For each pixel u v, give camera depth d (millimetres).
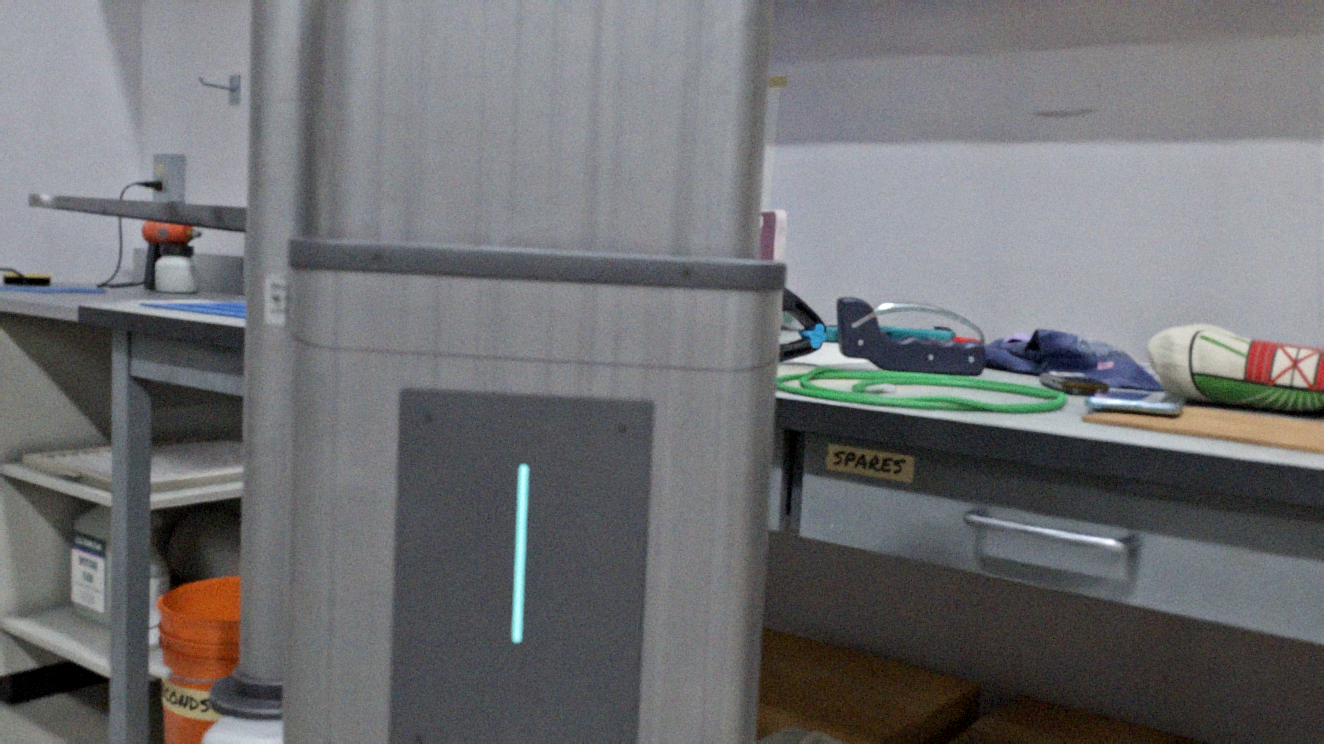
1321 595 876
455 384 679
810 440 1118
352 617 692
